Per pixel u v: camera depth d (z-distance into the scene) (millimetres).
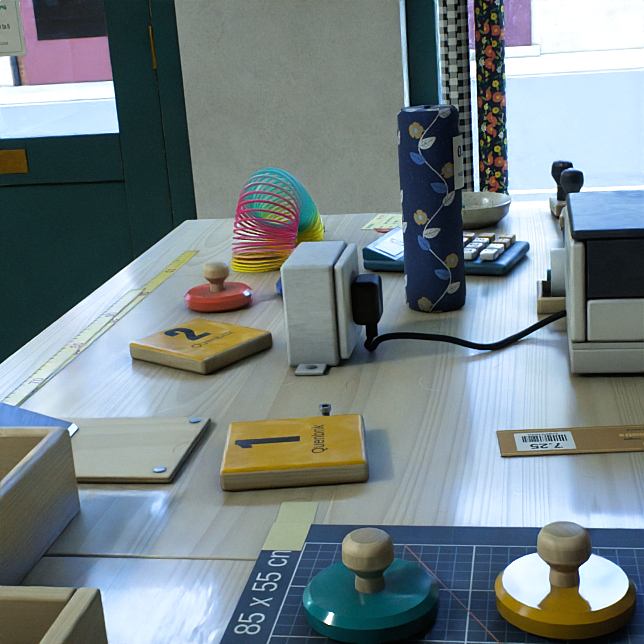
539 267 1268
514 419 858
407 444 827
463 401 900
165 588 656
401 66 2677
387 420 874
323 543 687
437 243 1109
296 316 989
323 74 2713
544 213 1529
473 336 1053
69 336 1145
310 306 984
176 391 969
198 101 2783
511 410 875
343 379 968
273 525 714
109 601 646
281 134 2773
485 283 1221
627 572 630
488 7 2607
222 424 890
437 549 670
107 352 1086
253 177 1346
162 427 877
